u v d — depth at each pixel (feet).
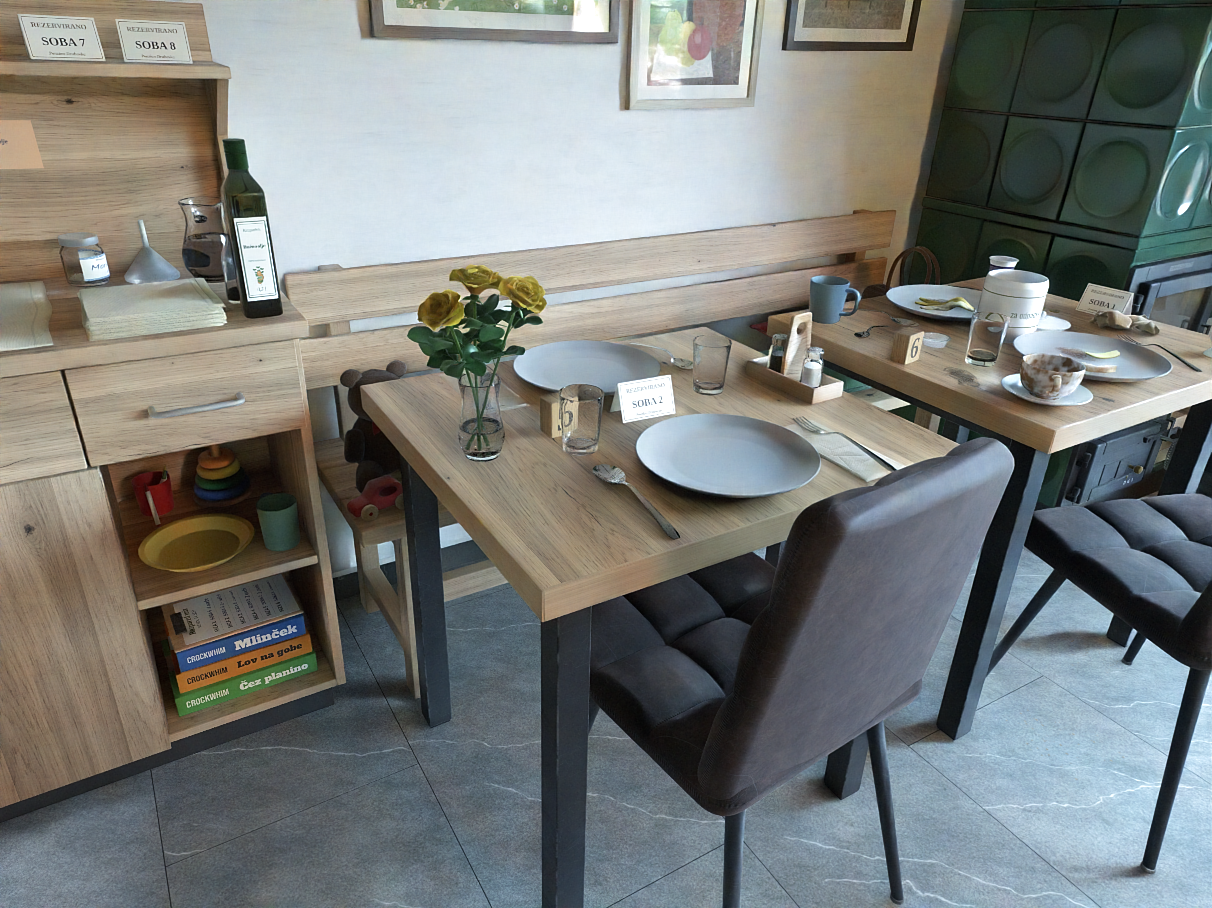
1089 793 5.541
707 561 3.581
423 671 5.652
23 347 4.068
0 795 4.825
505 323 6.576
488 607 7.079
